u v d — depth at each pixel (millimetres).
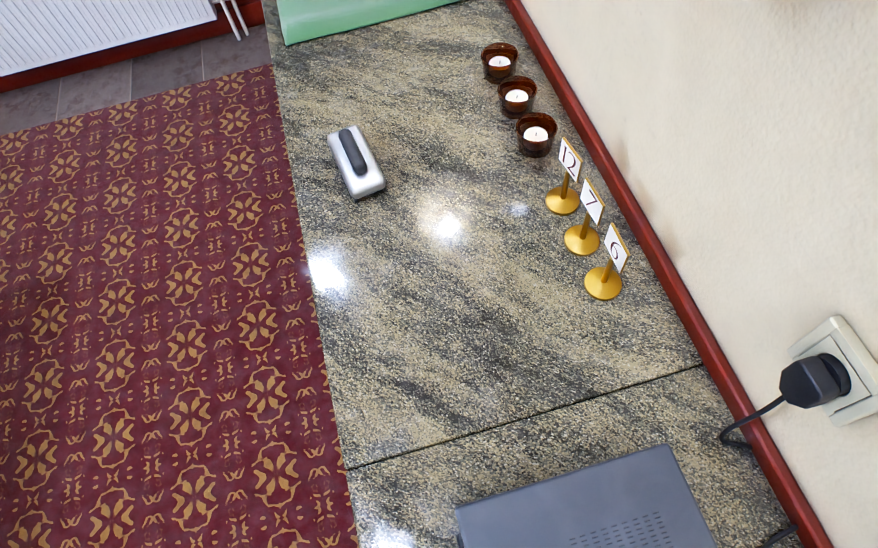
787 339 547
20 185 2187
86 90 2434
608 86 782
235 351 1737
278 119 2223
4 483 1599
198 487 1541
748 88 504
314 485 1514
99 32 2267
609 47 746
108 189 2129
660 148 689
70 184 2163
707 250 647
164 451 1601
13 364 1791
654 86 662
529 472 653
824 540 564
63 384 1738
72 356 1785
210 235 1971
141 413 1666
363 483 666
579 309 749
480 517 559
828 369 471
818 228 467
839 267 456
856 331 457
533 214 832
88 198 2117
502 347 734
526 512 557
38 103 2424
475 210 845
